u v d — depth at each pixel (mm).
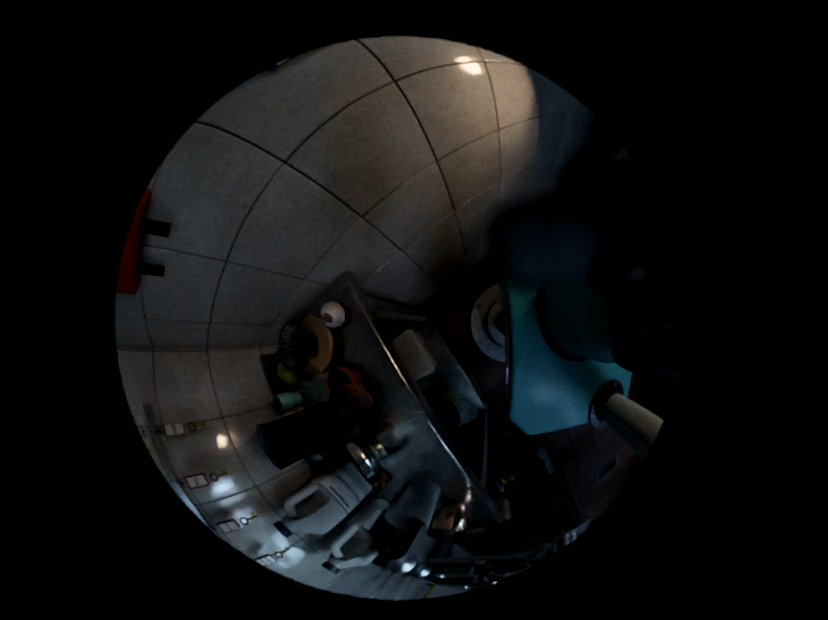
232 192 134
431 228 490
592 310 109
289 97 61
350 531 202
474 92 112
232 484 159
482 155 283
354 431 377
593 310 107
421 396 343
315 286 449
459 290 1133
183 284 162
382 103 125
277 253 289
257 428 244
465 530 164
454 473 273
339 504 242
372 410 358
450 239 599
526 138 232
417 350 884
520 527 254
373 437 354
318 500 248
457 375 922
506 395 254
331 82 65
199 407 217
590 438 586
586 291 115
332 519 198
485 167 326
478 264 1015
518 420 211
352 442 282
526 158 313
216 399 279
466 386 896
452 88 107
